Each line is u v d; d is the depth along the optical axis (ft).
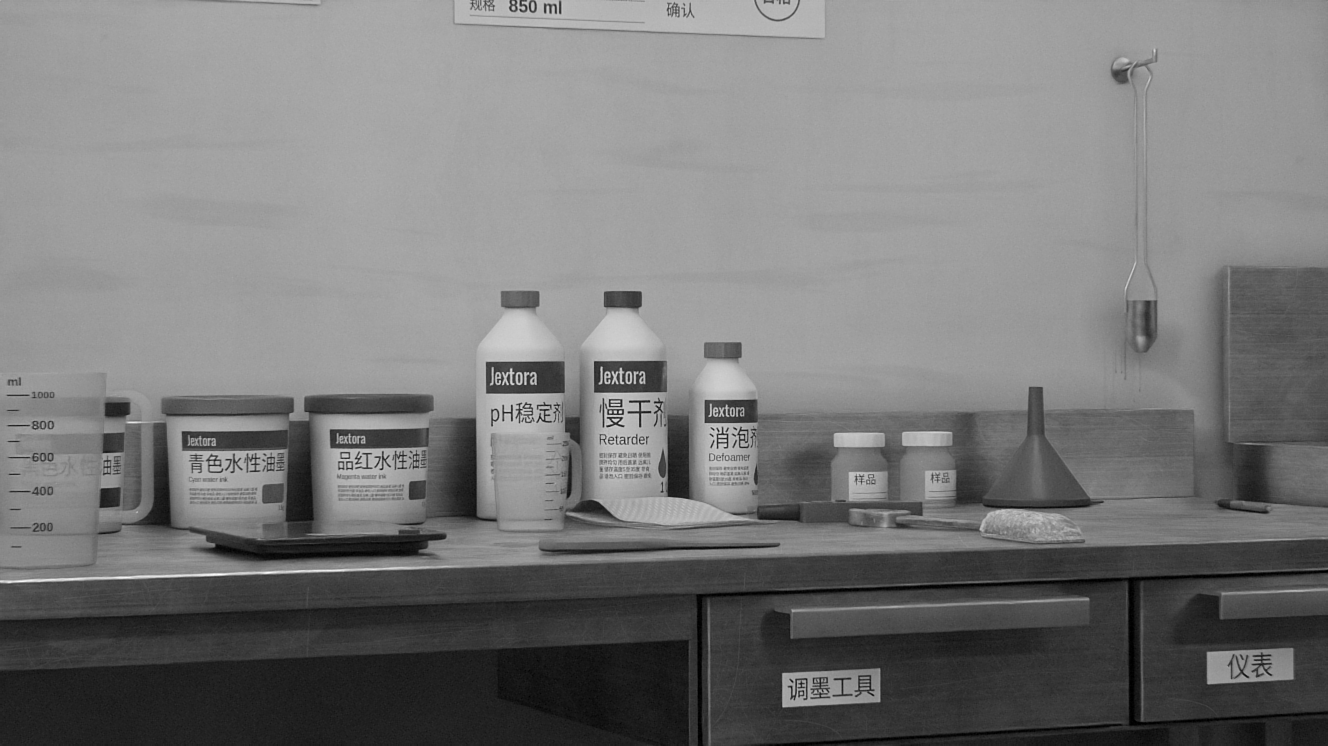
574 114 10.311
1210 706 8.694
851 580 8.171
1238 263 11.353
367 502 9.446
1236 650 8.727
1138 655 8.616
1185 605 8.659
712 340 10.516
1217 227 11.316
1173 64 11.237
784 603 8.166
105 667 9.697
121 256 9.708
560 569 7.843
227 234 9.843
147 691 9.750
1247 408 11.249
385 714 10.063
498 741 10.218
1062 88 11.053
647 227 10.419
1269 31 11.400
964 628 8.254
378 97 10.040
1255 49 11.377
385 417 9.446
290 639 7.658
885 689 8.286
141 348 9.736
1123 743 11.171
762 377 10.592
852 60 10.720
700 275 10.497
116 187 9.701
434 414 10.123
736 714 8.113
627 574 7.917
